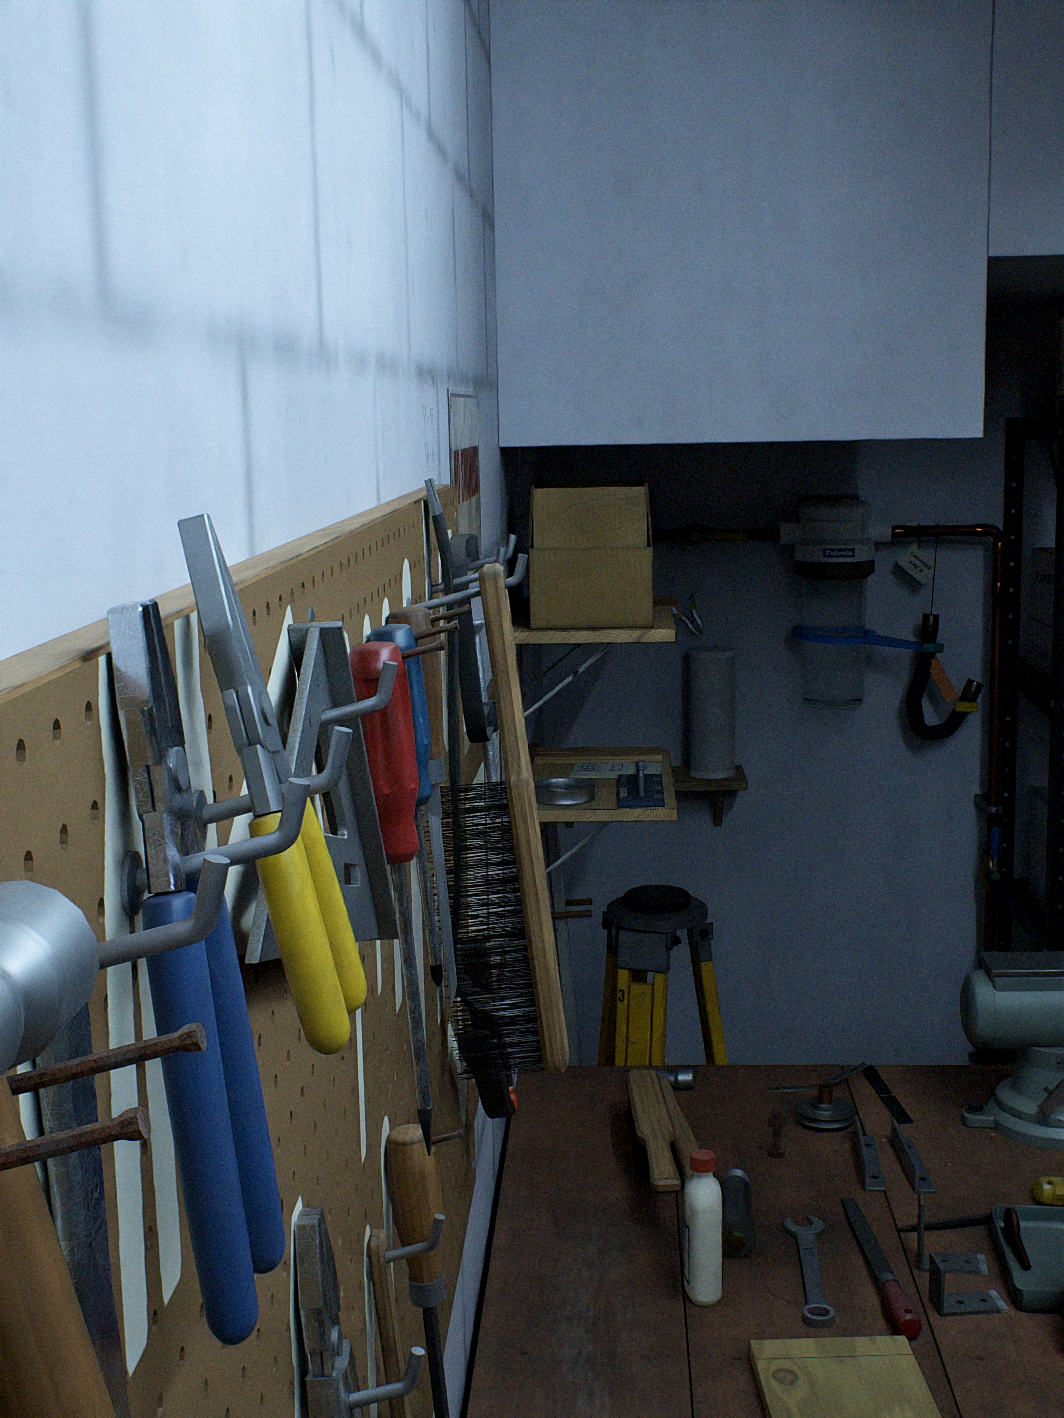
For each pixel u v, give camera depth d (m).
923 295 2.267
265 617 0.660
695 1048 3.675
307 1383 0.701
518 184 2.268
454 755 1.227
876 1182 2.046
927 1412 1.554
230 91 0.725
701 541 3.379
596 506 2.388
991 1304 1.765
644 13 2.226
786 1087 2.341
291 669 0.709
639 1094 2.151
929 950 3.616
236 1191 0.464
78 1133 0.273
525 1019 1.123
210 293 0.685
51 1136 0.274
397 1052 1.027
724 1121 2.239
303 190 0.892
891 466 3.456
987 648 3.507
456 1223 1.371
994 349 3.410
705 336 2.289
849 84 2.228
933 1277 1.768
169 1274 0.509
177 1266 0.518
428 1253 0.968
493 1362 1.684
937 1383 1.633
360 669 0.834
